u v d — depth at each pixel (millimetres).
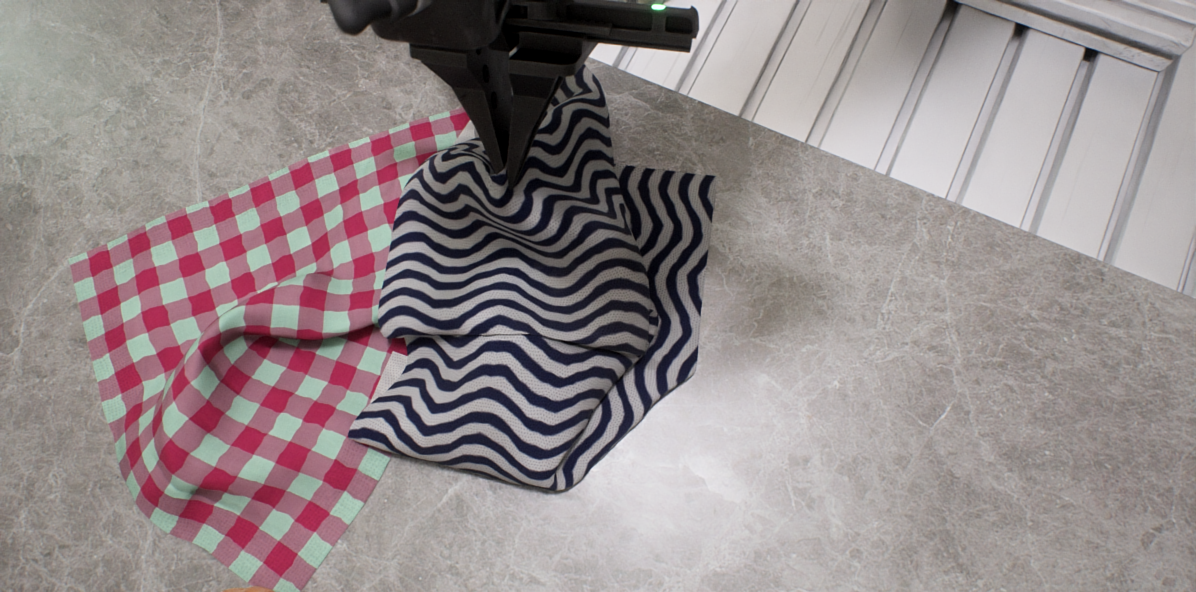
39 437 452
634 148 491
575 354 405
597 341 403
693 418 434
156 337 462
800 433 428
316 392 448
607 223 410
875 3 530
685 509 419
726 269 461
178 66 531
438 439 405
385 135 501
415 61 521
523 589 410
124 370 459
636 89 504
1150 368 428
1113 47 485
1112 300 442
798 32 512
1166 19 470
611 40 321
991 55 498
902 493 415
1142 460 413
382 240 468
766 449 426
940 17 510
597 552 414
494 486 428
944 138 481
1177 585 393
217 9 545
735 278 459
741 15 519
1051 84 489
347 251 467
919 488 415
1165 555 398
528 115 340
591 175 448
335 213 480
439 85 514
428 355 437
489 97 343
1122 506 406
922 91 495
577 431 406
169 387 419
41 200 503
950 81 494
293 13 540
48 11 553
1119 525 404
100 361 463
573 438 404
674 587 406
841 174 476
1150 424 419
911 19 510
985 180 471
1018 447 419
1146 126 489
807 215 469
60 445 450
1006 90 489
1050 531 405
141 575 424
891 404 430
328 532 425
